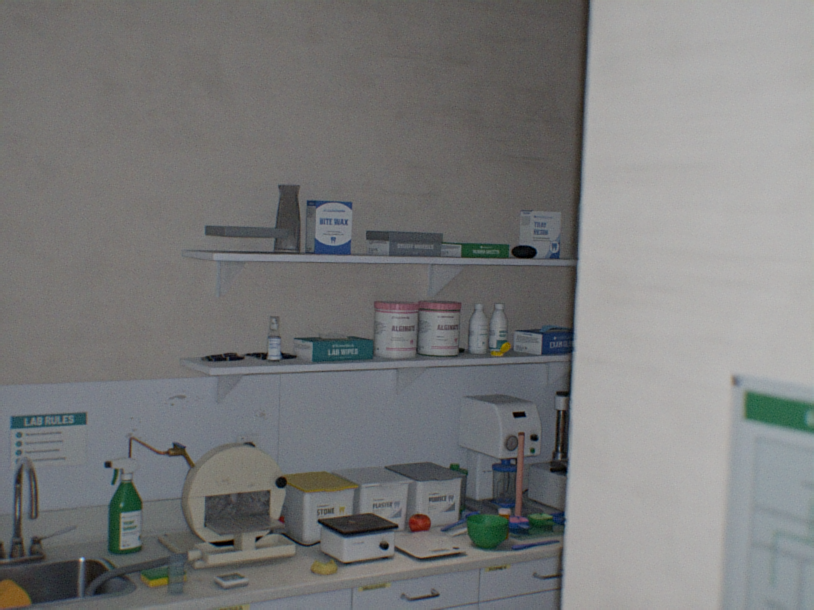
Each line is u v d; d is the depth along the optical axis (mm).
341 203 3500
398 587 3199
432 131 3832
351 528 3203
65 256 3236
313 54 3583
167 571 2981
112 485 3352
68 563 3134
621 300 1538
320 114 3613
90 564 3151
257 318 3557
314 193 3624
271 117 3527
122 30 3268
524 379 4107
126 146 3301
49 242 3210
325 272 3667
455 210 3905
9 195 3144
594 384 1585
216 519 3214
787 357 1306
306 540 3394
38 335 3215
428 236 3633
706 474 1411
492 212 3985
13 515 3099
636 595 1517
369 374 3772
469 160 3918
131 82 3294
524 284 4082
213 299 3477
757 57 1340
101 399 3315
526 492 4136
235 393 3530
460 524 3669
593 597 1589
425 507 3599
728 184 1379
